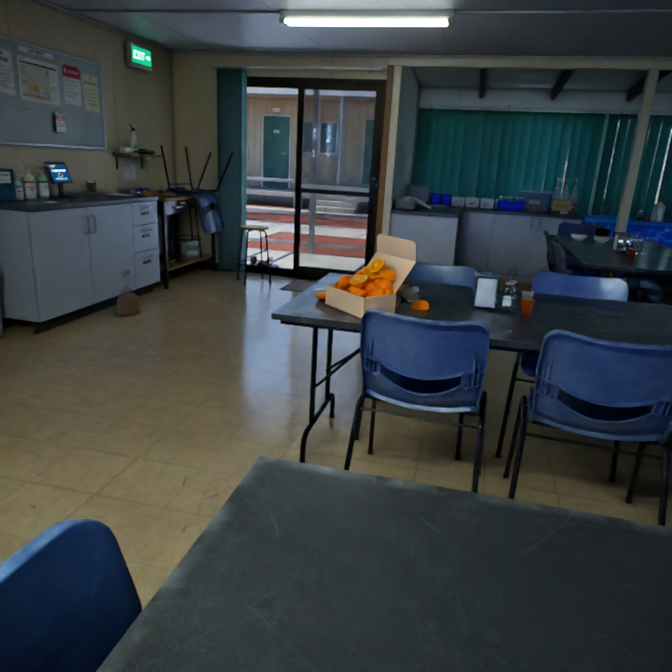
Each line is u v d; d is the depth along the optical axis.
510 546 0.895
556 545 0.904
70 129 4.766
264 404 3.132
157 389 3.252
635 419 1.865
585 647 0.714
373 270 2.251
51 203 4.068
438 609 0.760
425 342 1.935
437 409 2.090
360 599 0.769
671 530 0.961
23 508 2.134
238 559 0.832
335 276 2.904
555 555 0.880
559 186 7.110
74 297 4.332
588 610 0.775
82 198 4.600
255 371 3.605
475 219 6.797
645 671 0.686
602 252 4.348
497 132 7.100
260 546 0.862
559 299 2.657
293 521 0.925
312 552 0.855
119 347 3.905
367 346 2.038
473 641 0.713
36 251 3.903
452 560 0.855
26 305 4.013
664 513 1.900
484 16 4.066
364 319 2.002
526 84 6.755
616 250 4.388
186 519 2.117
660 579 0.843
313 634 0.709
